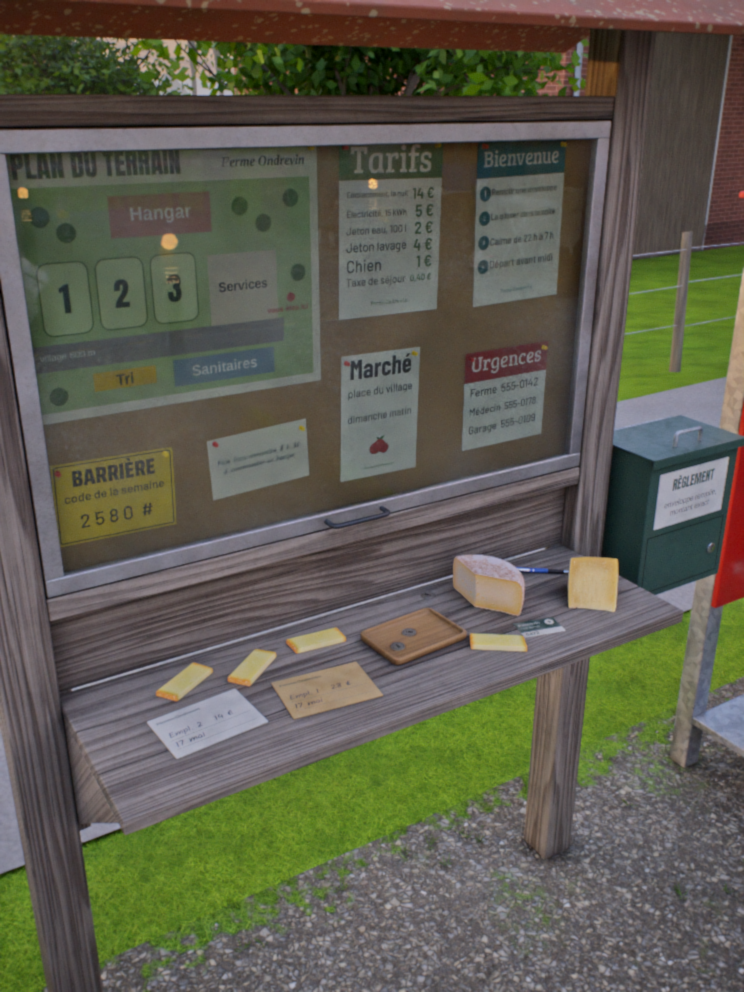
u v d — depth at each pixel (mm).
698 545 2205
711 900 2351
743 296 2313
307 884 2397
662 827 2586
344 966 2171
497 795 2704
